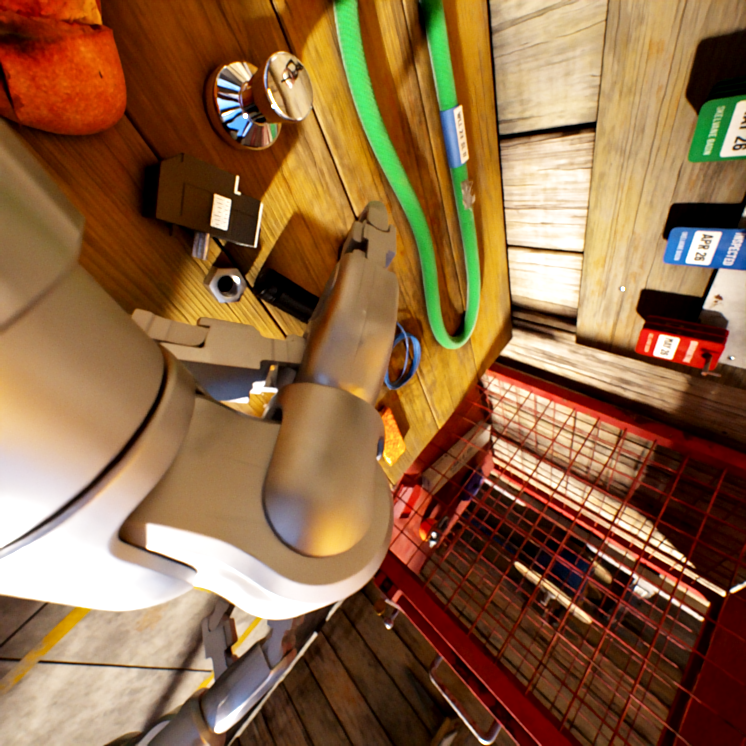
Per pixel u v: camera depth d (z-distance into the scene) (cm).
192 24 23.8
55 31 15.3
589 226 49.1
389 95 36.0
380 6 32.2
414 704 191.8
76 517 6.0
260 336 14.5
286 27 27.6
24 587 6.4
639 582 117.1
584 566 128.3
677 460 68.7
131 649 141.7
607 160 42.2
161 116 24.3
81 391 5.8
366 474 11.0
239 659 32.5
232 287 31.5
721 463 60.0
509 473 136.2
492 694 52.7
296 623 38.2
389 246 19.3
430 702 187.8
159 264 27.3
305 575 8.8
